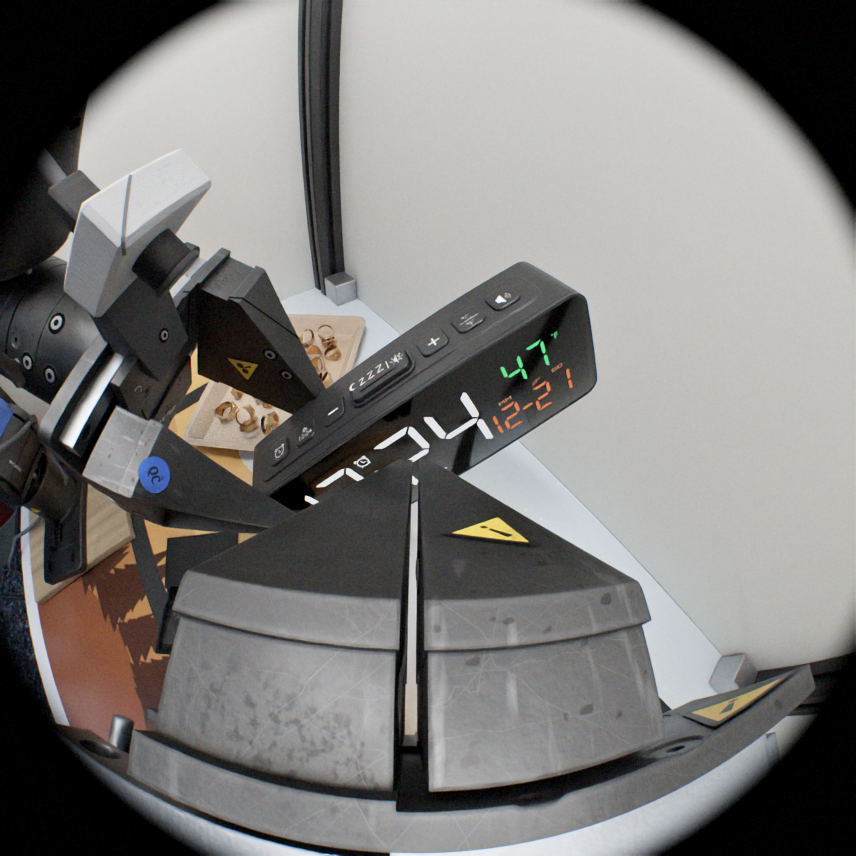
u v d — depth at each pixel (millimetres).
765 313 107
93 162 140
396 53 166
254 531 136
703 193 102
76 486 220
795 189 59
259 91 208
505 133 167
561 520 299
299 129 279
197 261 105
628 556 280
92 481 61
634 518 260
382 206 316
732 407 148
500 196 206
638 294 170
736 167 79
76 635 158
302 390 154
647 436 215
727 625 197
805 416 106
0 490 116
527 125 152
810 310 83
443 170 228
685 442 188
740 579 176
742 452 152
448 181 232
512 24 98
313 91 225
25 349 56
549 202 181
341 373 374
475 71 143
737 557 175
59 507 192
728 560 184
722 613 200
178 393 132
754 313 113
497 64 129
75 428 61
